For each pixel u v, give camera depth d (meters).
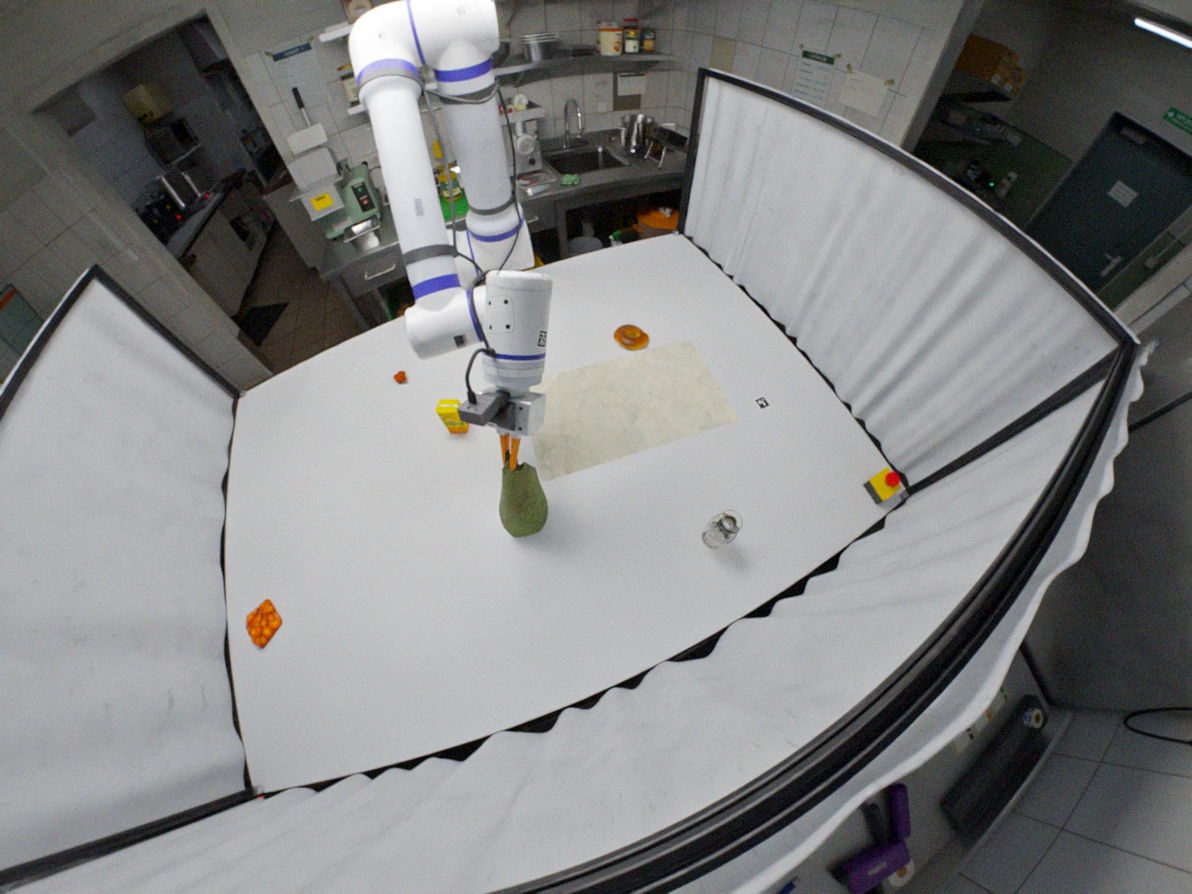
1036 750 0.442
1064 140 1.500
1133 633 0.336
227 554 0.765
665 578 0.770
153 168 1.847
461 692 0.651
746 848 0.100
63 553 0.333
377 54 0.377
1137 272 1.407
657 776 0.237
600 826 0.187
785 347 1.088
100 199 0.811
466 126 0.585
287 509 0.837
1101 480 0.182
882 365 0.822
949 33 0.584
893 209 0.609
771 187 0.894
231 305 2.373
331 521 0.825
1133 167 1.175
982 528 0.320
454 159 1.729
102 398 0.491
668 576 0.772
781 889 0.418
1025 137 1.773
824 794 0.108
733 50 1.339
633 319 1.139
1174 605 0.267
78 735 0.238
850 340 0.891
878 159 0.578
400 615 0.724
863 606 0.406
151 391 0.651
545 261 2.308
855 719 0.132
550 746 0.416
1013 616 0.147
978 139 1.564
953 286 0.563
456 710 0.632
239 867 0.187
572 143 1.916
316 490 0.866
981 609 0.140
